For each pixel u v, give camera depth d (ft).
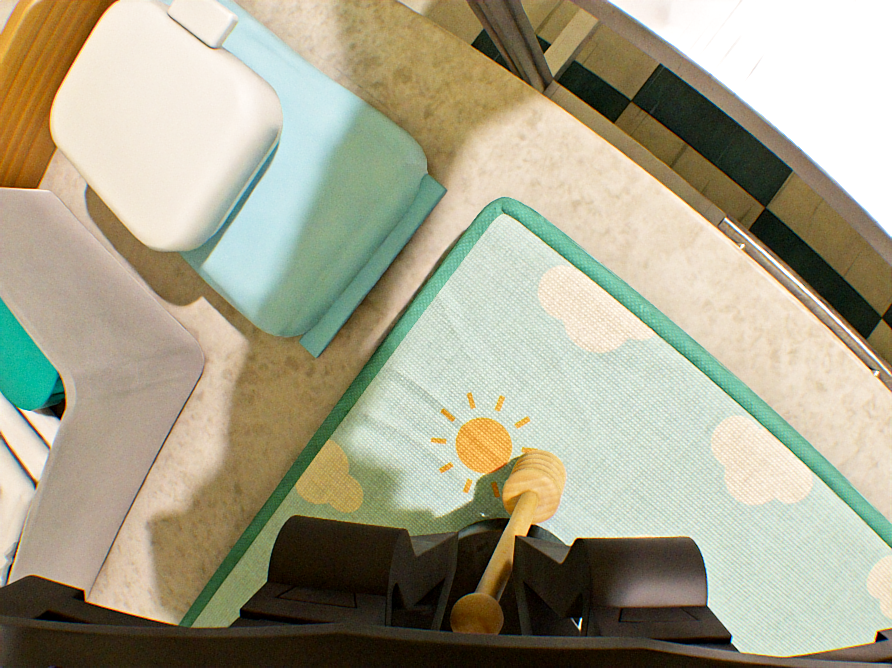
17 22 0.801
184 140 0.696
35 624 0.191
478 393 0.800
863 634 0.686
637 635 0.262
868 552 0.681
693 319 0.823
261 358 1.003
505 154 0.867
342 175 0.777
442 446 0.820
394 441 0.837
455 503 0.823
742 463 0.718
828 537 0.695
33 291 0.806
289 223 0.798
